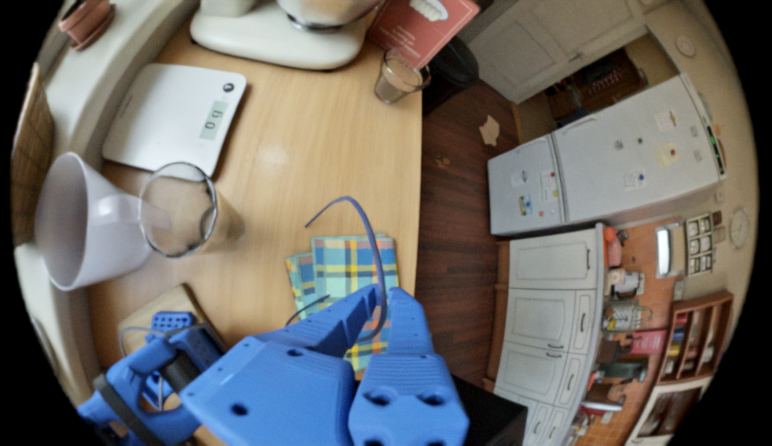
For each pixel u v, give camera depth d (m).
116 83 0.126
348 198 0.140
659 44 0.579
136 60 0.162
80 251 0.101
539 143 1.307
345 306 0.087
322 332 0.068
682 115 0.365
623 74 1.887
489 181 1.748
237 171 0.261
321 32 0.318
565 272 1.064
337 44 0.331
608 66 2.056
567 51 1.427
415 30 0.354
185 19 0.237
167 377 0.075
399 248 0.342
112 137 0.155
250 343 0.052
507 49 1.684
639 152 0.659
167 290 0.184
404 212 0.359
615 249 0.834
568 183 1.081
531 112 2.594
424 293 1.290
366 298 0.096
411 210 0.366
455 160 1.637
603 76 2.244
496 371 1.301
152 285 0.174
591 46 1.224
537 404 0.849
